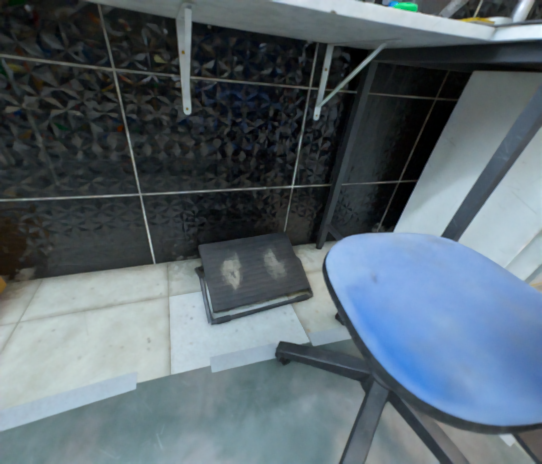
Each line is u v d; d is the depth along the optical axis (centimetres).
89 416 60.6
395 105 98.5
